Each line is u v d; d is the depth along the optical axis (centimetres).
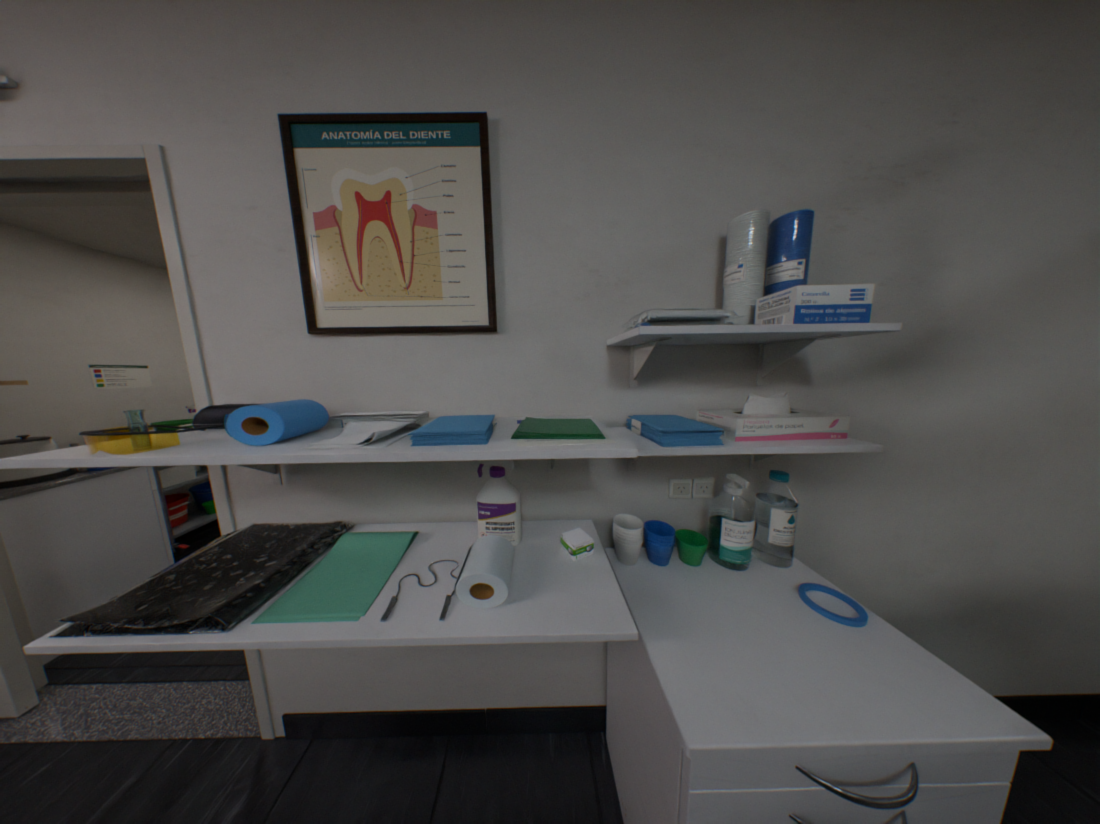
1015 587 73.9
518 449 37.3
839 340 64.4
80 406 157.4
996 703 35.8
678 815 37.5
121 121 56.7
